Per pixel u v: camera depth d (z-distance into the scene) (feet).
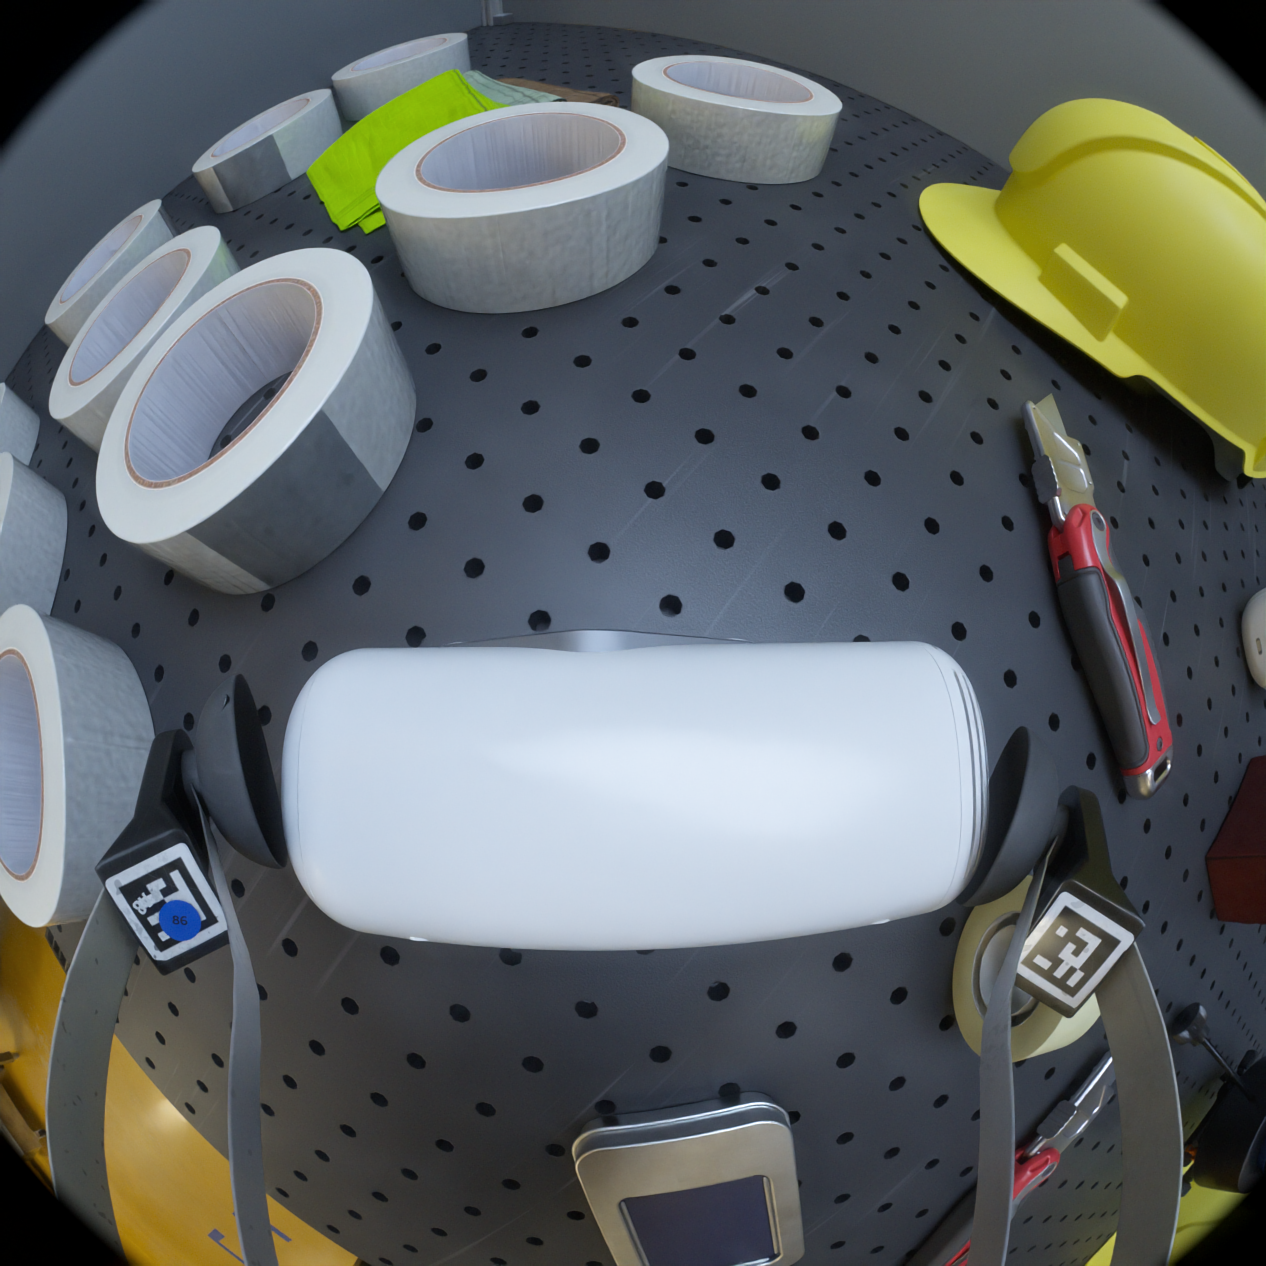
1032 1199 0.319
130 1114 1.576
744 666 0.324
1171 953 0.426
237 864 0.417
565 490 0.526
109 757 0.348
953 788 0.294
